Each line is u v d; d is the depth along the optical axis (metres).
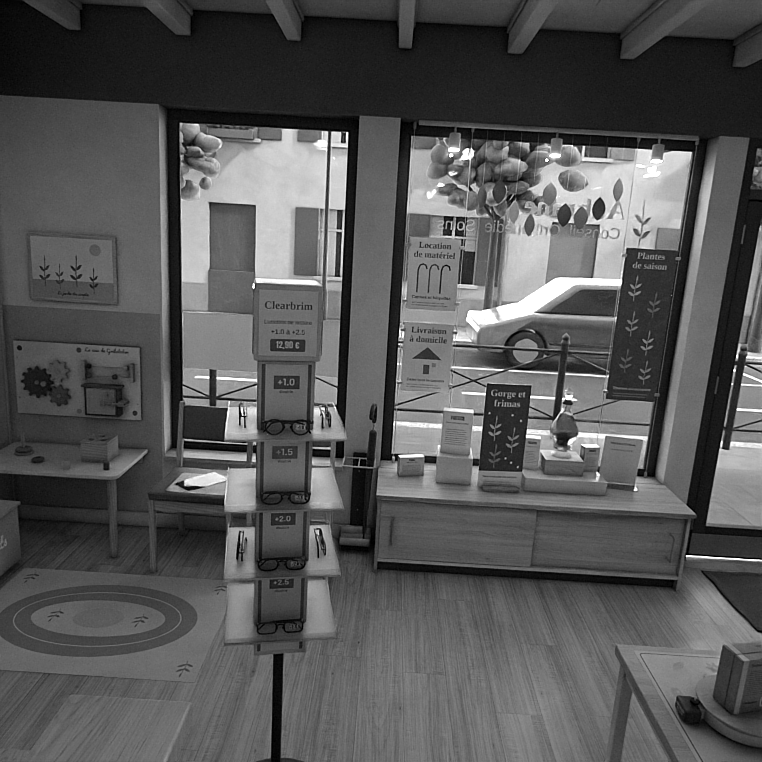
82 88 3.467
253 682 2.686
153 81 3.452
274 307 1.653
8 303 3.731
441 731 2.479
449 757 2.357
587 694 2.731
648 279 3.718
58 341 3.773
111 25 3.396
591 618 3.291
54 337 3.768
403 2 2.719
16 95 3.482
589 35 3.357
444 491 3.585
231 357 3.928
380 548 3.584
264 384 1.705
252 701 2.578
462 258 3.717
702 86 3.399
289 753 2.333
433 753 2.371
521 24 3.004
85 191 3.584
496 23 3.310
